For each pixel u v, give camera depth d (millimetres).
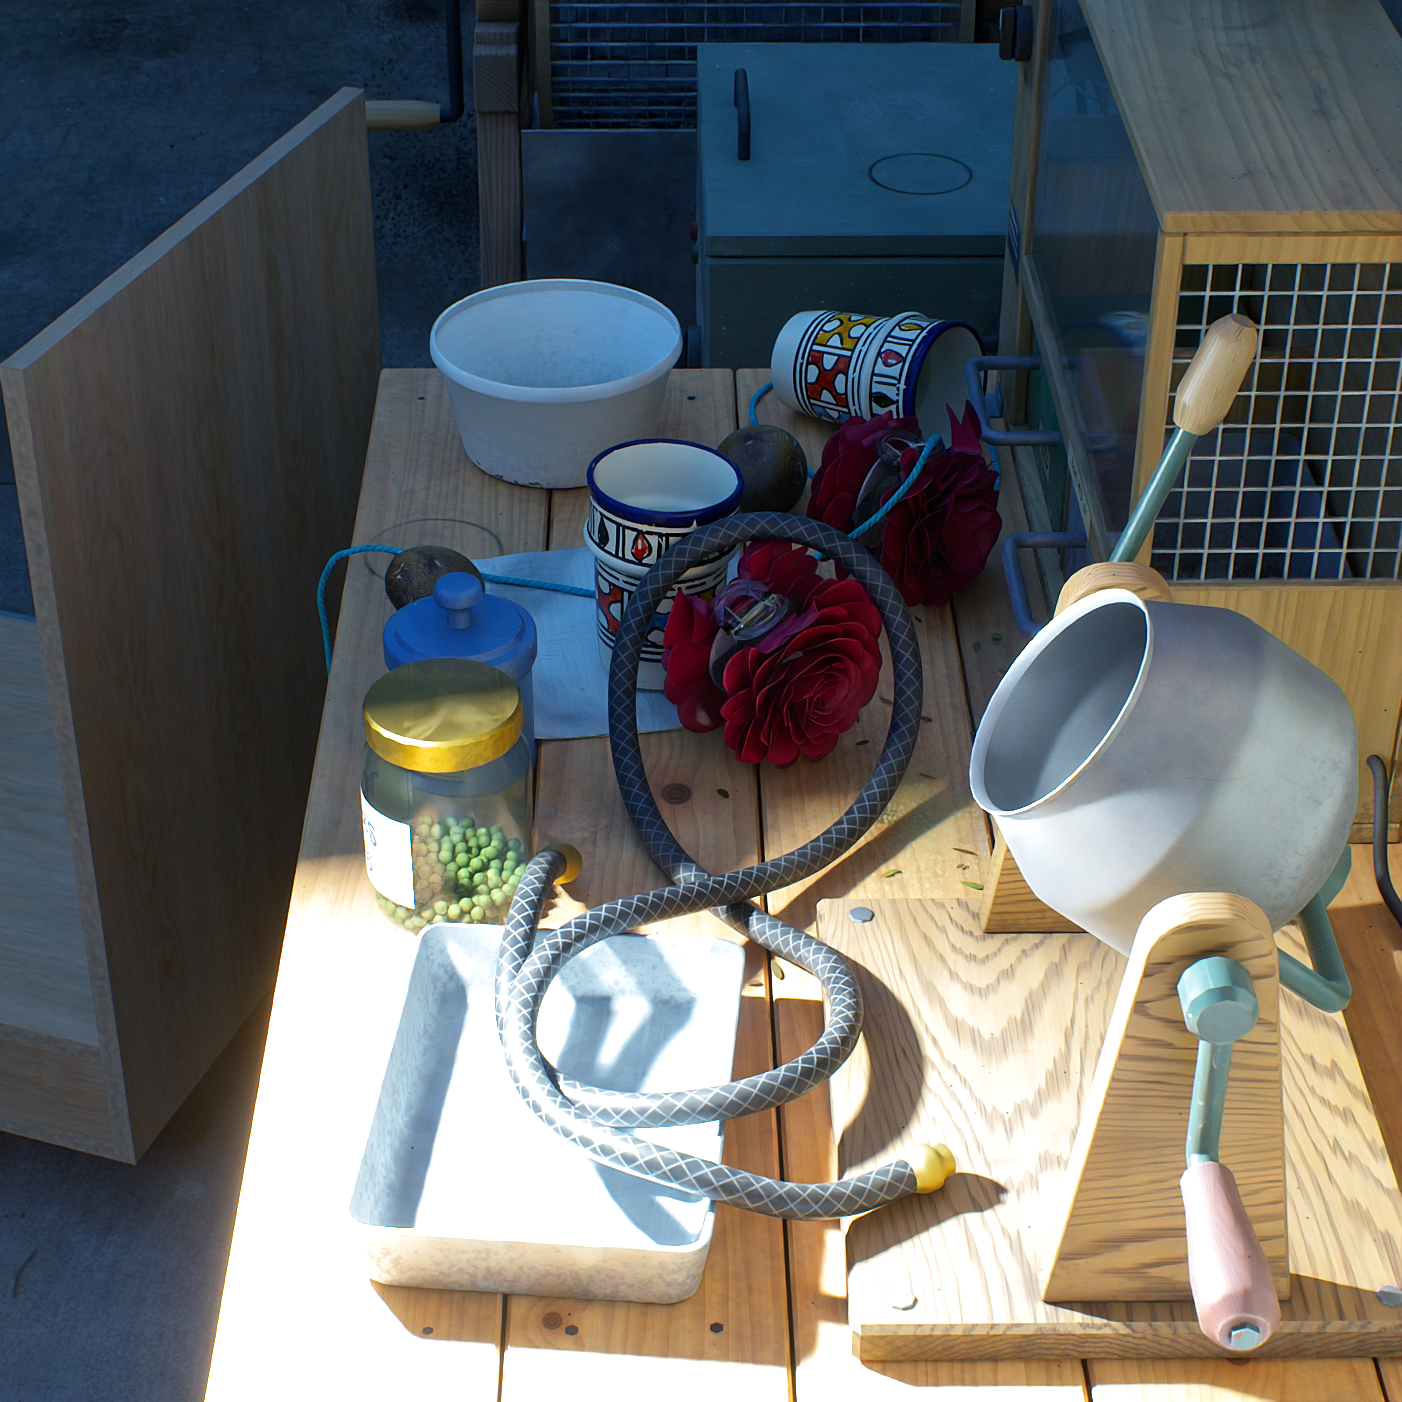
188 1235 2378
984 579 1626
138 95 4503
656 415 1719
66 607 2020
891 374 1702
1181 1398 1109
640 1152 1140
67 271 3956
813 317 1761
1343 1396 1110
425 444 1759
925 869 1395
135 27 4755
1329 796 1086
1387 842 1416
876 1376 1118
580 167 2494
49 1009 2279
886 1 2831
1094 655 1178
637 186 2511
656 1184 1202
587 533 1495
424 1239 1128
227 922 2381
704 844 1412
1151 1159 1081
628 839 1416
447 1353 1127
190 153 4309
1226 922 1019
